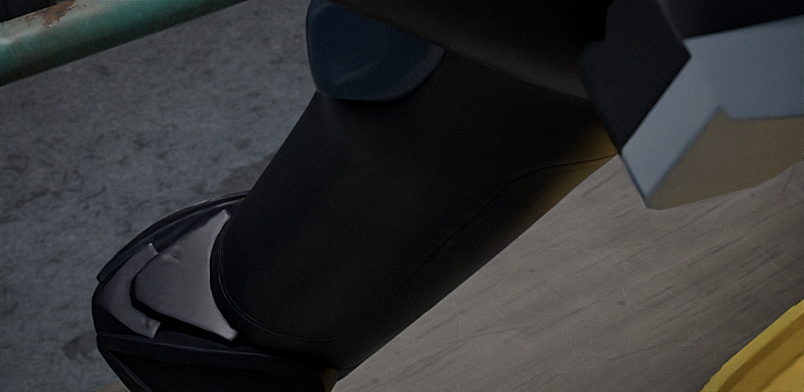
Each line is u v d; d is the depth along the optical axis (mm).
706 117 113
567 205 478
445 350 418
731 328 419
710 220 465
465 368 411
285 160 207
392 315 215
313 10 180
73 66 1809
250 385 228
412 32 128
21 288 1418
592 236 462
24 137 1667
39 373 1305
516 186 182
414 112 172
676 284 438
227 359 226
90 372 1303
